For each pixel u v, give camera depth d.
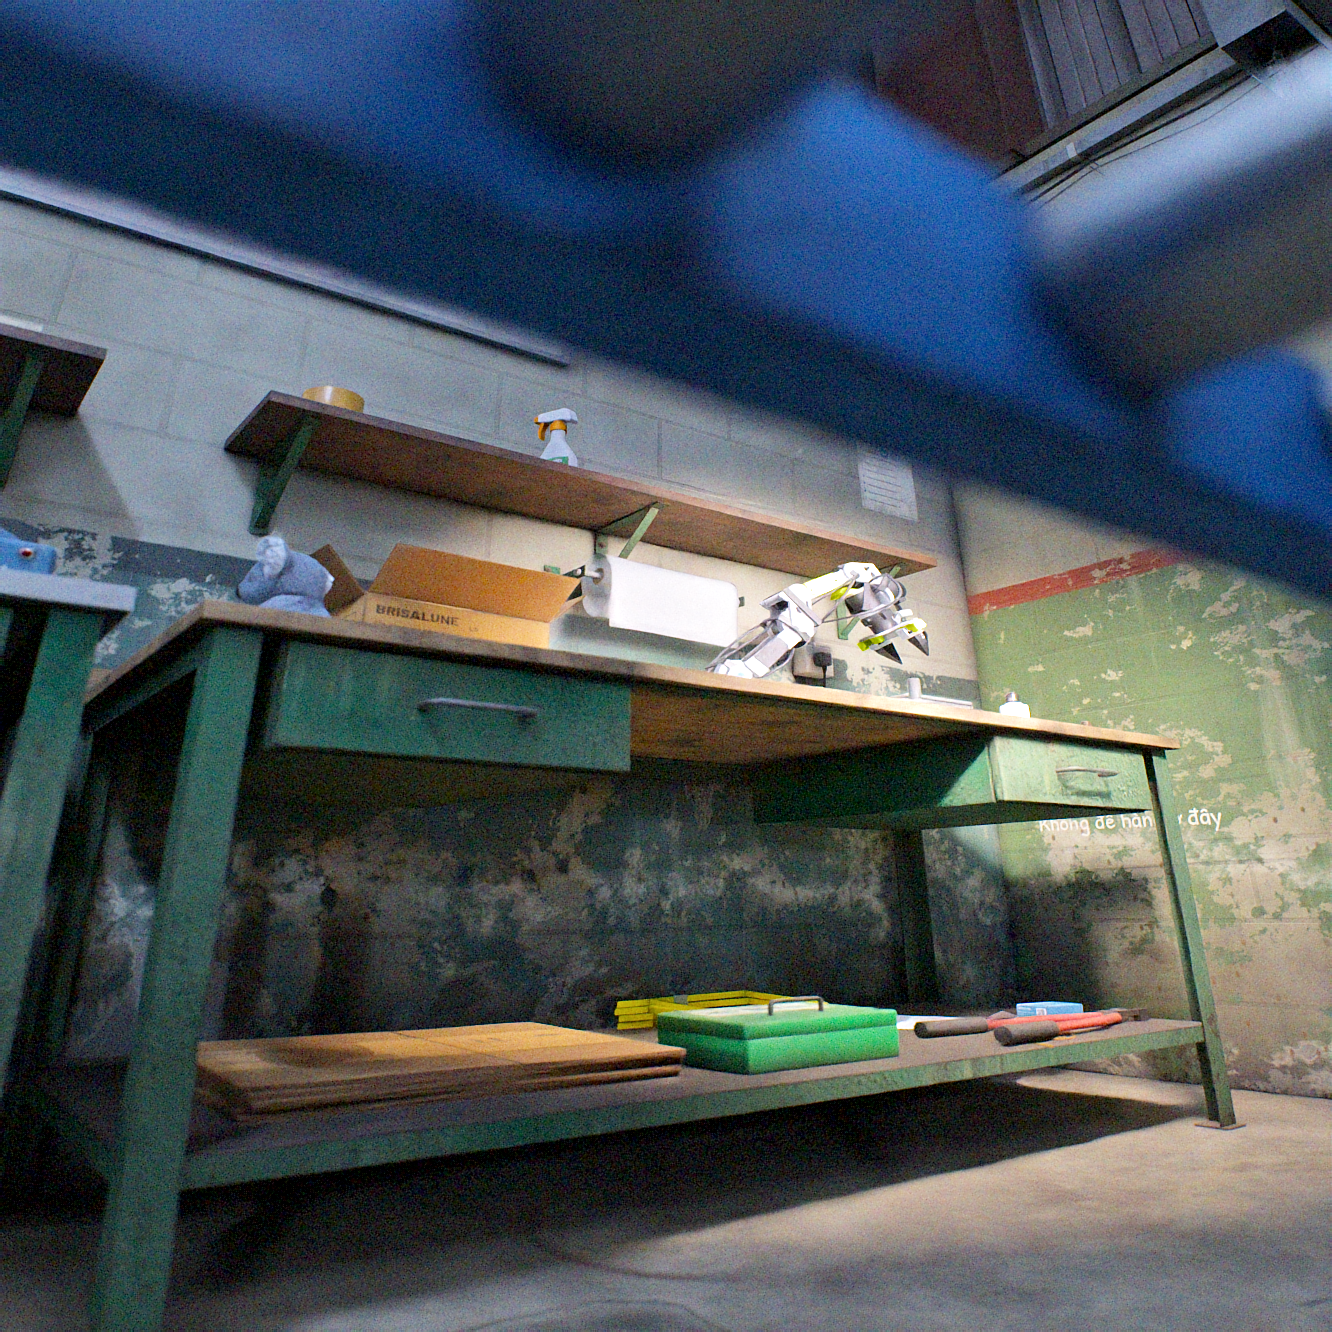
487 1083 1.167
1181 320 0.174
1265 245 0.159
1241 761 2.221
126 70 0.100
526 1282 1.038
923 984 2.274
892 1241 1.161
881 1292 1.005
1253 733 2.217
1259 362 0.247
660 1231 1.206
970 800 1.717
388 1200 1.334
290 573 1.332
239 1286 1.020
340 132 0.112
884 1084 1.338
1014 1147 1.605
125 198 0.119
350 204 0.121
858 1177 1.441
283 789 1.428
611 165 0.136
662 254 0.135
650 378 0.162
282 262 0.131
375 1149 0.971
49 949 1.400
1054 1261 1.085
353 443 1.806
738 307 0.143
